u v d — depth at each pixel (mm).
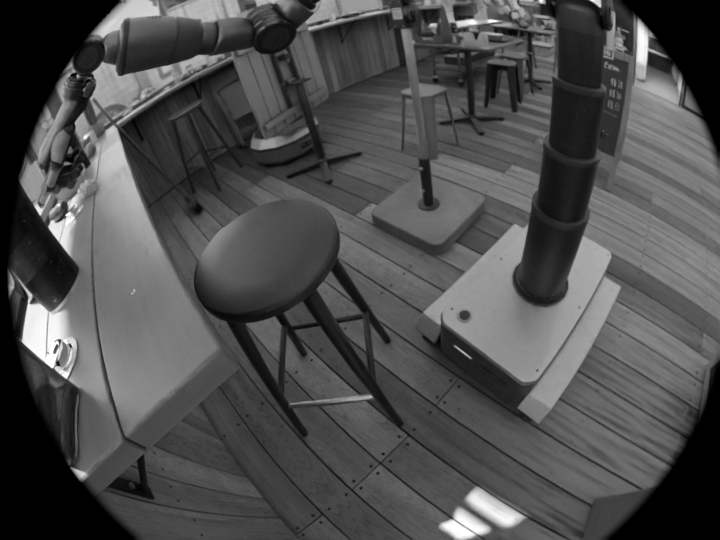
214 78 2465
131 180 559
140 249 346
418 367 1168
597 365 986
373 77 3871
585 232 1439
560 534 613
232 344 1383
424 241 1507
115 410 195
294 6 555
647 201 1495
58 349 223
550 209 712
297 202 712
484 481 827
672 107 2554
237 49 603
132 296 286
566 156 593
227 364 233
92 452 161
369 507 837
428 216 1609
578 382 968
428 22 3997
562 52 453
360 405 1105
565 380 840
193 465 677
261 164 2576
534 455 841
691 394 727
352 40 3359
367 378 791
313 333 1356
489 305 969
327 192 2058
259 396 1186
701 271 1064
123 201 487
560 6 378
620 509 461
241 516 641
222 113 2662
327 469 952
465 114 2573
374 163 2203
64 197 695
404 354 1217
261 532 629
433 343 1145
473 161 2025
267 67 1675
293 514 839
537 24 2872
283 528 759
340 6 7830
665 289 1088
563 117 543
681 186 1523
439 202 1659
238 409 1155
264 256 614
